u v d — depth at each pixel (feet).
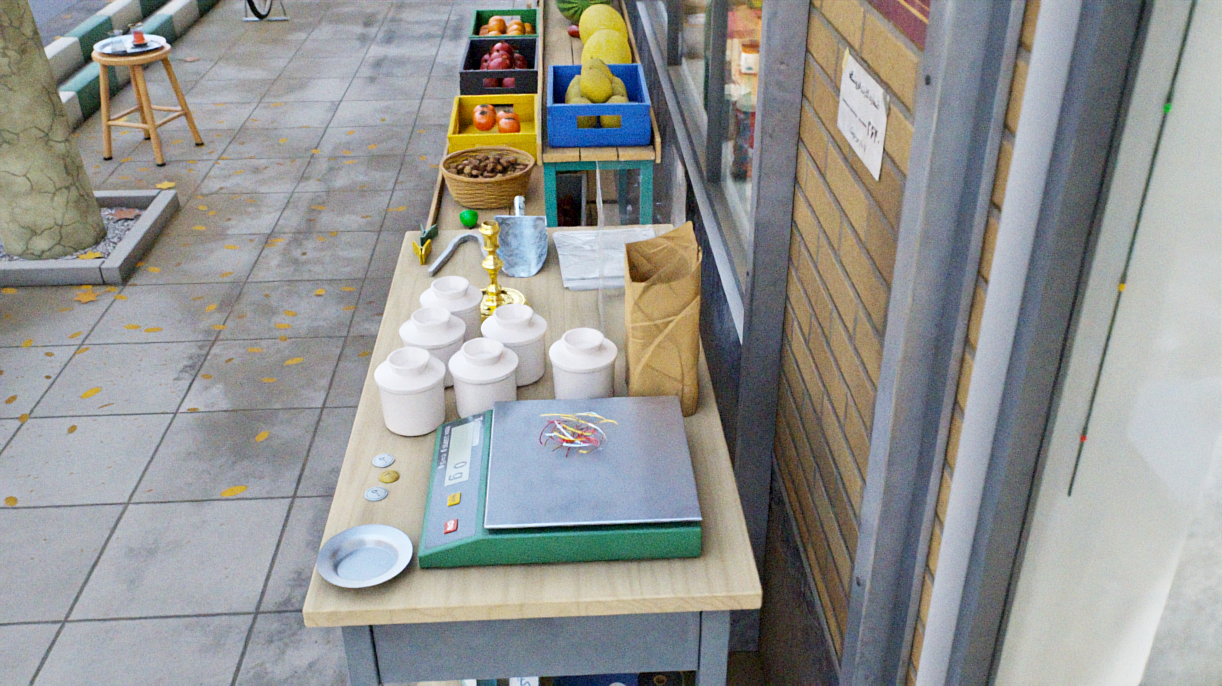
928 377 3.561
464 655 4.348
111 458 9.364
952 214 3.277
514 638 4.316
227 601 7.845
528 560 4.203
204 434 9.662
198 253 12.899
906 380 3.563
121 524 8.601
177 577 8.068
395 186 14.675
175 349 10.957
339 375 10.501
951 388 3.429
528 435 4.638
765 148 5.620
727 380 8.382
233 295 11.962
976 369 3.301
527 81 12.598
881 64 4.140
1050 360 3.157
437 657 4.346
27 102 11.939
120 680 7.218
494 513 4.189
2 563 8.223
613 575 4.187
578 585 4.141
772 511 6.677
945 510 3.585
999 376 3.317
